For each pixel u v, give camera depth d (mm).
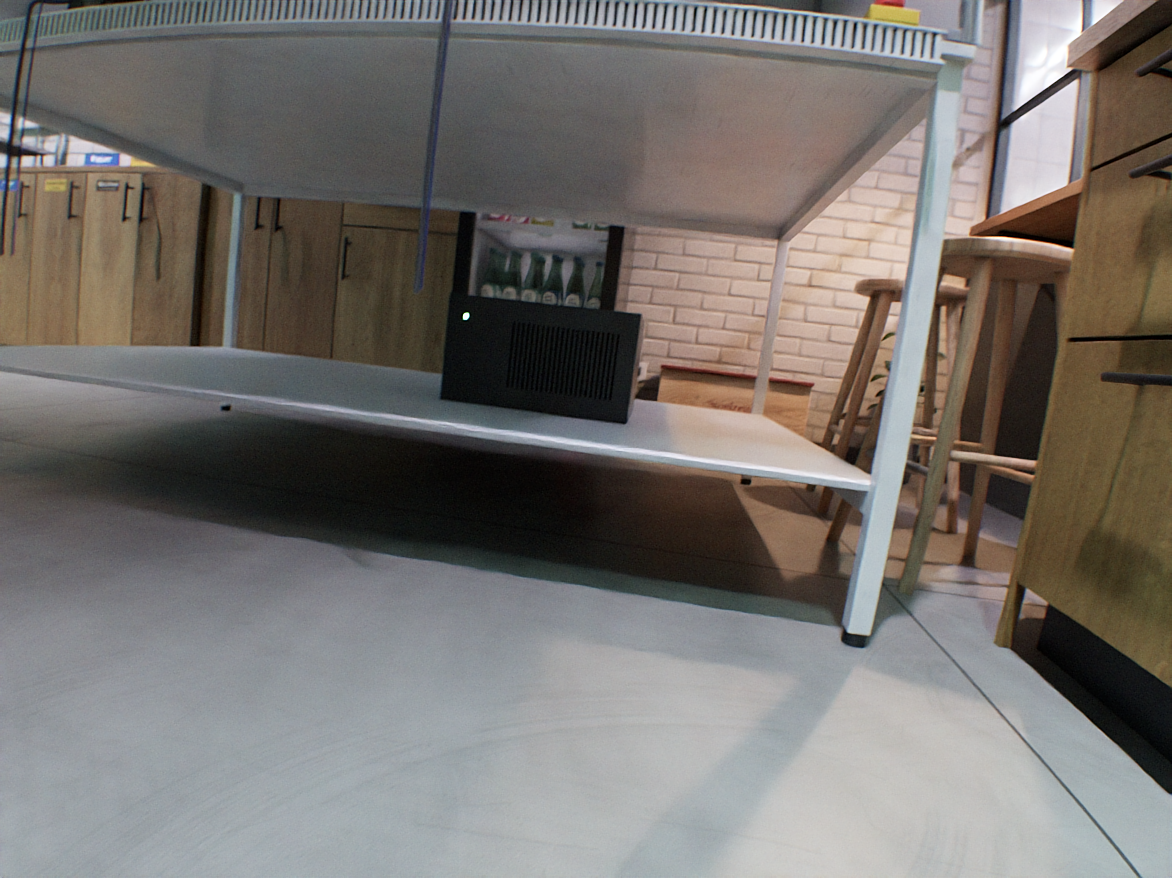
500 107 1249
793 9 1975
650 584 1091
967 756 658
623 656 818
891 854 503
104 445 1593
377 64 1087
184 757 520
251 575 923
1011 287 1353
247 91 1268
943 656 920
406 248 2597
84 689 587
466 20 848
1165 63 639
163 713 575
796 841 513
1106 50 788
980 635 1016
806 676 818
